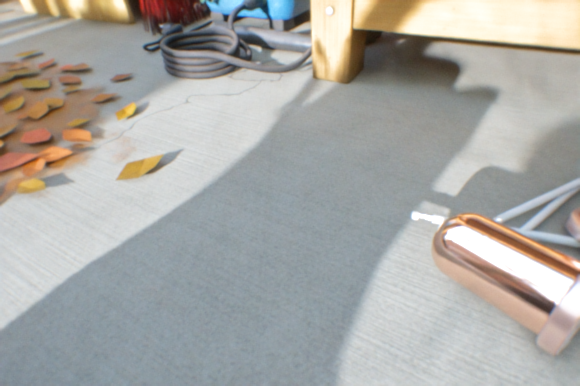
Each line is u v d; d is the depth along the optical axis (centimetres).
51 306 29.9
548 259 22.7
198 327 27.5
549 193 33.9
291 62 68.3
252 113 53.6
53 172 45.4
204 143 48.1
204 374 24.7
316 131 48.3
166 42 68.7
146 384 24.5
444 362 24.1
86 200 40.5
